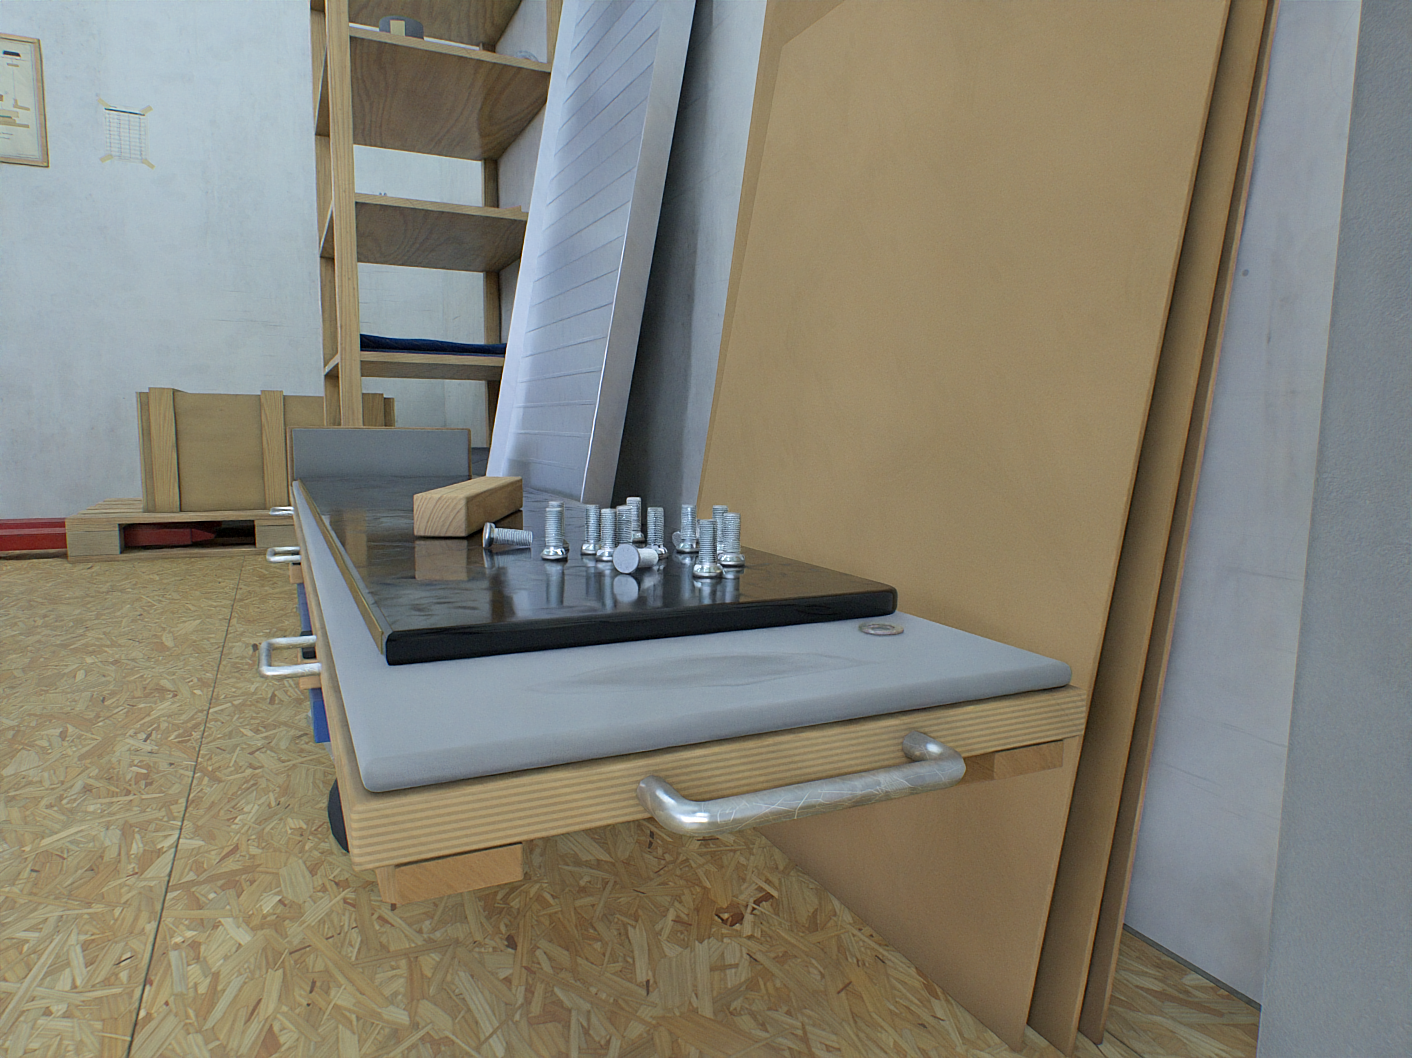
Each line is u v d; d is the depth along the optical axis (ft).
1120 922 2.193
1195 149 2.090
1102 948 2.221
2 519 10.708
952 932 2.416
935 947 2.463
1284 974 0.525
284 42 12.035
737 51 4.767
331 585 2.295
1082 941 2.165
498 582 2.018
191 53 11.603
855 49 3.517
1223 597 2.426
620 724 1.267
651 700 1.375
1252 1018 2.324
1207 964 2.514
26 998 2.342
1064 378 2.341
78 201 11.274
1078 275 2.348
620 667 1.558
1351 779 0.488
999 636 2.416
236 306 12.150
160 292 11.759
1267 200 2.275
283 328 12.425
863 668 1.571
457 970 2.484
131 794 3.616
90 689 5.002
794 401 3.552
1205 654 2.480
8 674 5.271
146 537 9.897
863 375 3.155
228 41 11.762
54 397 11.401
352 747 1.288
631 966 2.513
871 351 3.132
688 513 2.523
